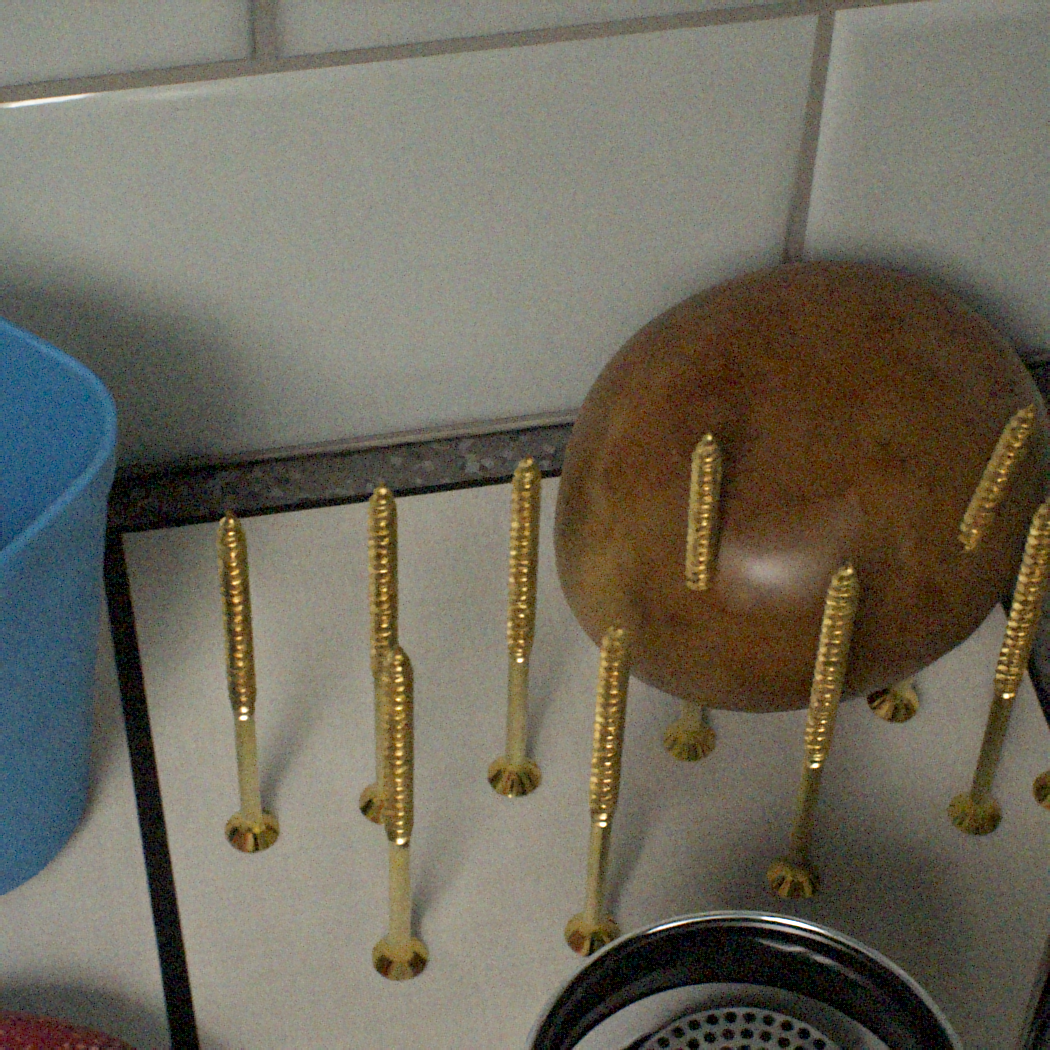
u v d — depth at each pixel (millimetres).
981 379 539
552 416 620
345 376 596
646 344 540
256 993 528
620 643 471
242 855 546
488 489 604
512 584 516
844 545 520
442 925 538
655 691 572
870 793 558
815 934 447
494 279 584
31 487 515
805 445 525
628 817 554
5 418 507
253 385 593
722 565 522
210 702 568
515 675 532
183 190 550
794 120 567
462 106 548
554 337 599
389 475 610
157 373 585
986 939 539
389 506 489
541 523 599
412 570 590
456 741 564
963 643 582
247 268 569
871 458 523
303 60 535
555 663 576
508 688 537
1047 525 490
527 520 499
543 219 574
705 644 528
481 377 604
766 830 553
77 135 536
